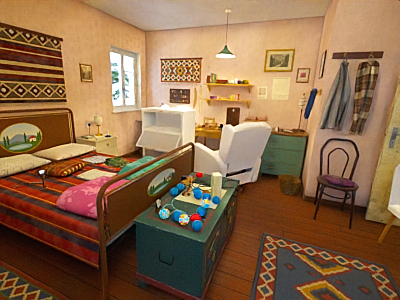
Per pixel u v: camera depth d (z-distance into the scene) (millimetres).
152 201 1692
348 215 2474
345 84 2248
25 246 1801
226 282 1531
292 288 1498
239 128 2379
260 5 2888
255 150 2672
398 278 1623
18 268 1581
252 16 3303
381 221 2329
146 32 4347
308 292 1472
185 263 1267
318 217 2409
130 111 4234
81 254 1343
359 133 2369
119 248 1820
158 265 1359
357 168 2484
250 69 3714
